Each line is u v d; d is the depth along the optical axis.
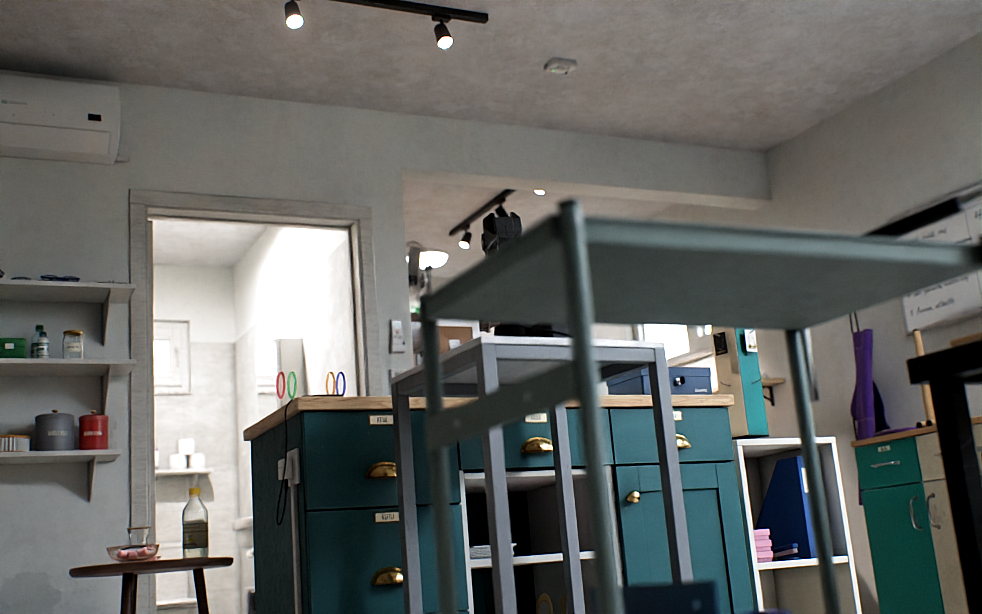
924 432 4.686
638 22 4.716
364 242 5.168
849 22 4.870
